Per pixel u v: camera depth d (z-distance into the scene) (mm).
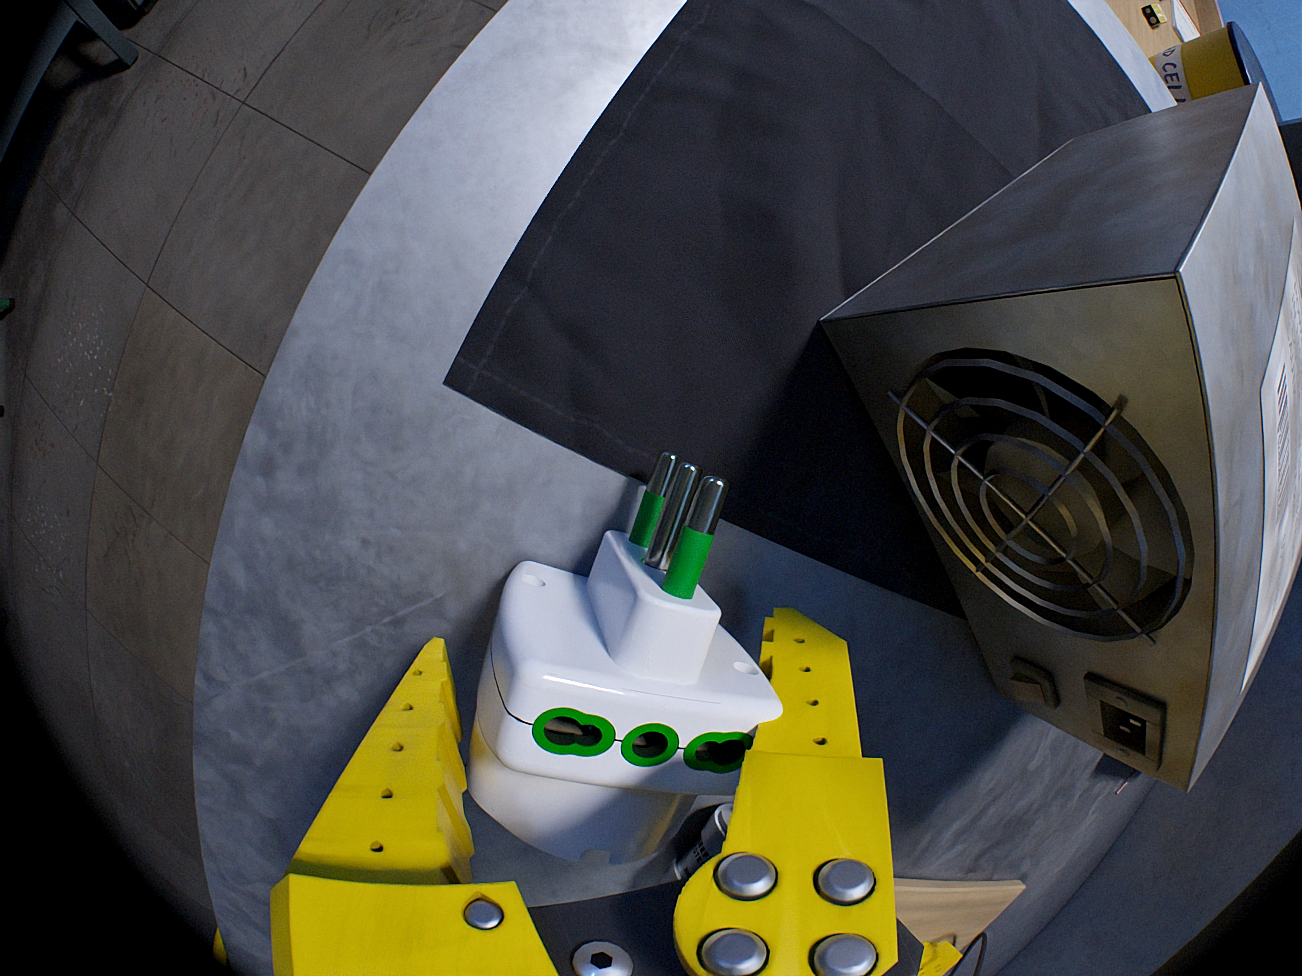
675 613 74
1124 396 62
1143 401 60
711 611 77
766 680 85
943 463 134
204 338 690
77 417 543
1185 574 70
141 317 624
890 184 135
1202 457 53
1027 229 95
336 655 92
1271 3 344
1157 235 57
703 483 81
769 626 105
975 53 148
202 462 689
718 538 122
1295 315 76
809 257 127
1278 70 352
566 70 108
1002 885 173
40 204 434
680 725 70
